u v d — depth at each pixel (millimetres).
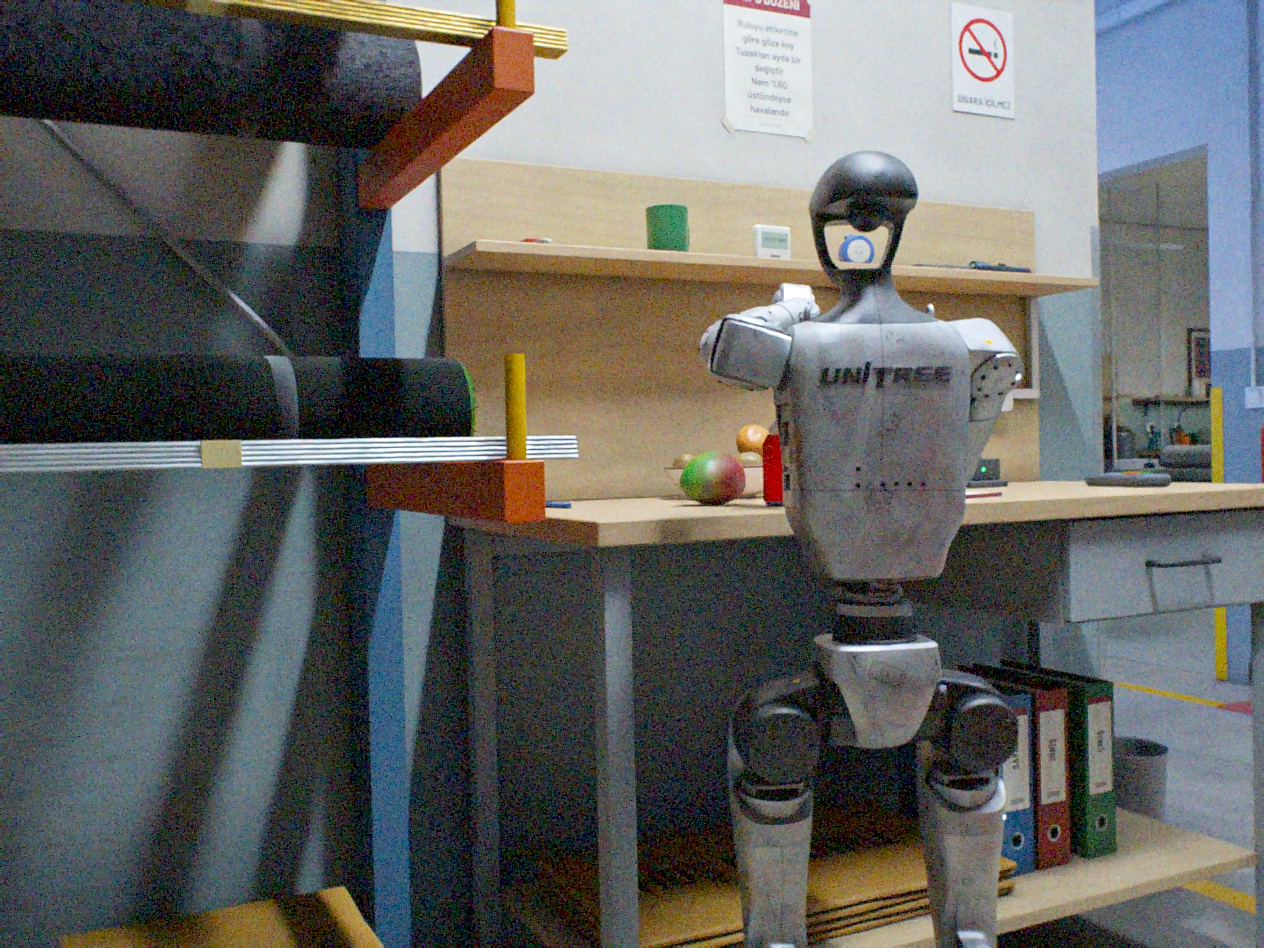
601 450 2207
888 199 1293
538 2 2171
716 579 2341
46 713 1814
